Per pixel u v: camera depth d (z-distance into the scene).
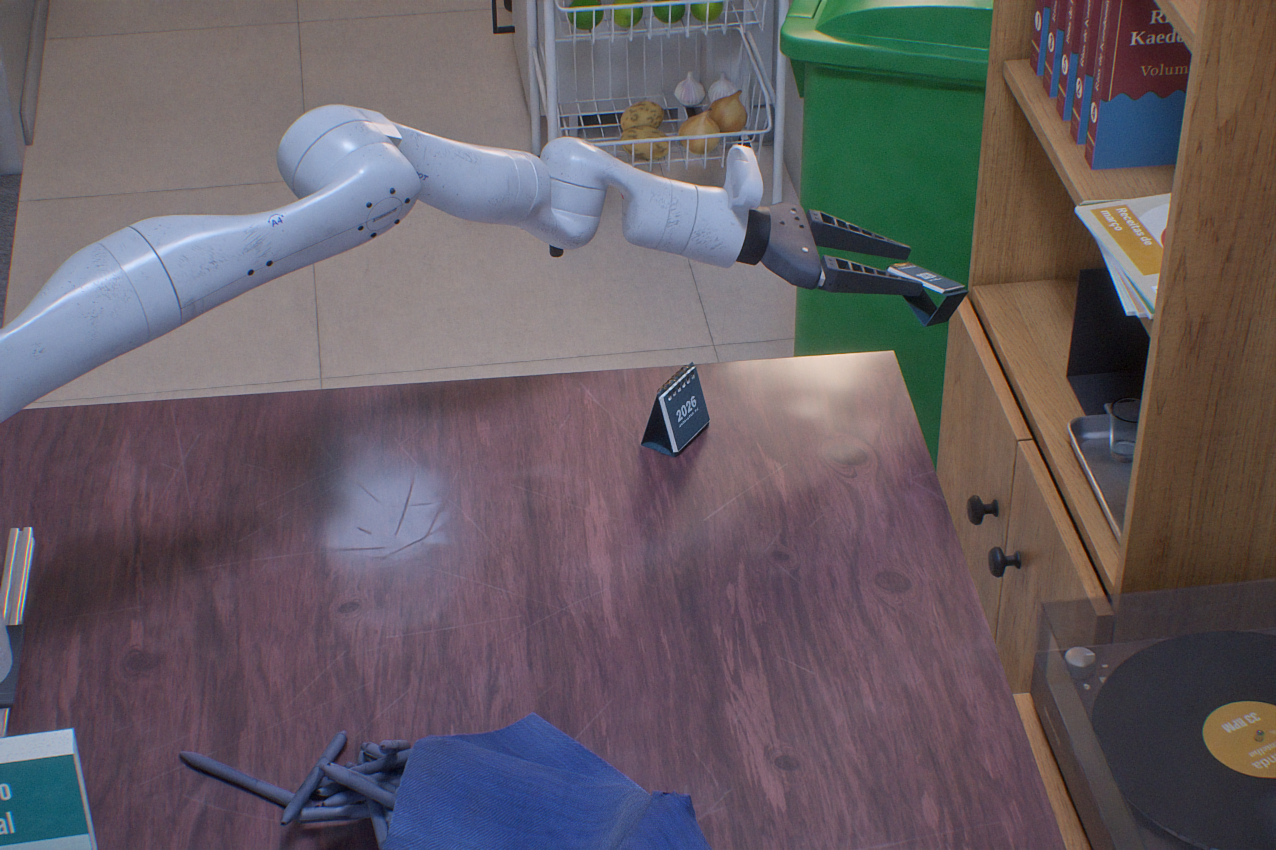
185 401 2.417
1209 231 2.104
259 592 2.177
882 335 3.173
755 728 2.031
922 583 2.183
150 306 1.927
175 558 2.216
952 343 2.838
